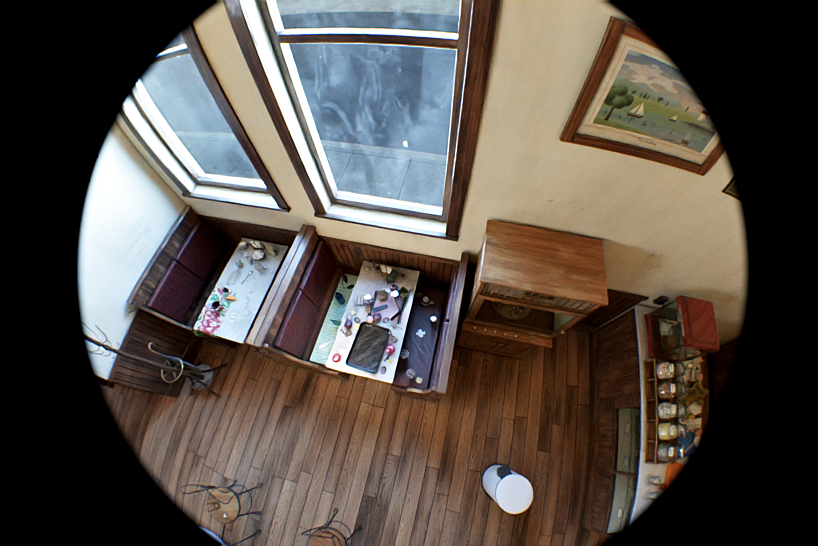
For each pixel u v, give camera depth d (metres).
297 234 2.563
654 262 1.981
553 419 2.900
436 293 3.096
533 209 1.840
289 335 2.424
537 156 1.489
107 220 2.006
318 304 2.890
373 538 2.437
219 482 2.645
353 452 2.811
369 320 2.635
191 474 2.663
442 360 2.023
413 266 2.903
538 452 2.758
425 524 2.492
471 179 1.742
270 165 2.027
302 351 2.724
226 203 2.635
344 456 2.794
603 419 2.642
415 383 2.676
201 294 3.174
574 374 3.106
